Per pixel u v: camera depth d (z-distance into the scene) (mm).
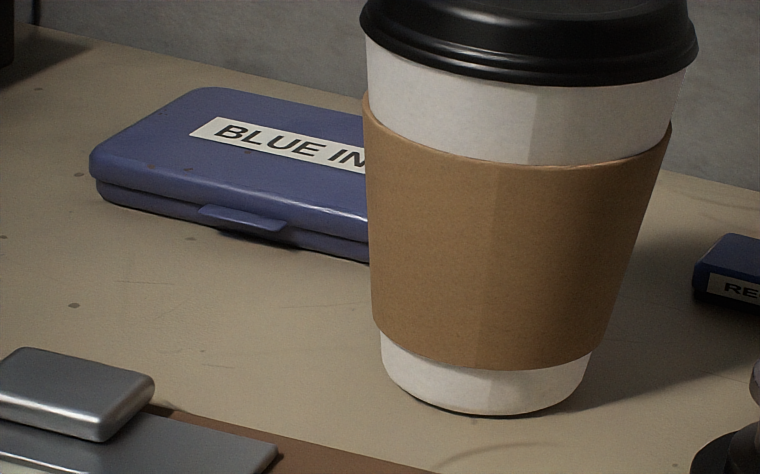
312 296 468
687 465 408
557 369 415
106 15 632
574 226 388
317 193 487
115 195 505
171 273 474
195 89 548
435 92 374
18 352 407
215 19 614
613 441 415
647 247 507
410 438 411
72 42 620
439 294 400
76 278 468
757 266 475
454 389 415
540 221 385
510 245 388
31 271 470
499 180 379
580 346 413
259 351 441
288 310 461
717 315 474
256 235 494
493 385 413
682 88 555
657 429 421
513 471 402
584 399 431
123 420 391
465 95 371
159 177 494
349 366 438
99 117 563
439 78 372
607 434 418
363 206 481
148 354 436
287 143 515
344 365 438
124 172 498
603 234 393
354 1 589
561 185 380
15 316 448
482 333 402
